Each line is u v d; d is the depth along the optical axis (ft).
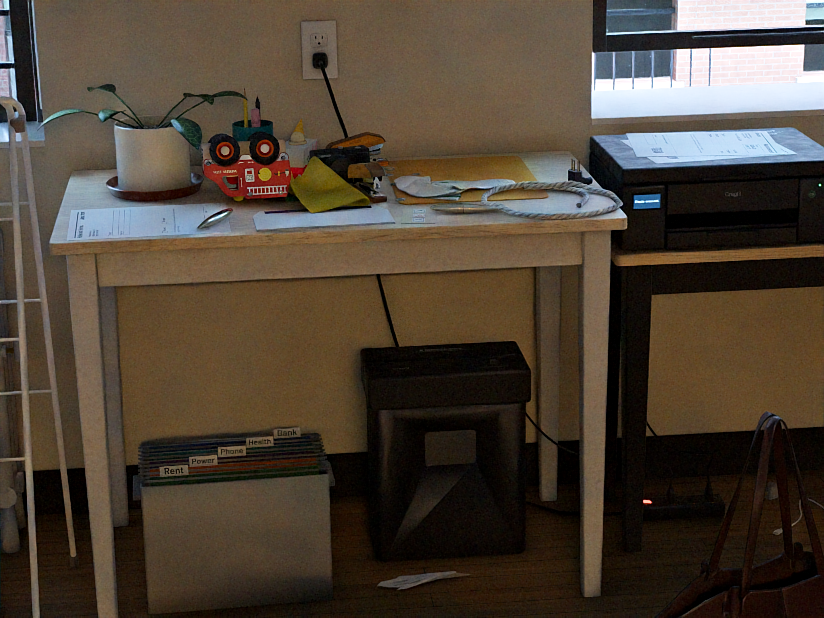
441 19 12.024
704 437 13.072
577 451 13.005
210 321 12.463
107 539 10.914
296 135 11.609
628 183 11.170
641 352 11.547
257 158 10.927
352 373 12.675
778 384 13.021
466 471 11.747
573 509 12.643
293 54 11.993
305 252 10.545
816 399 13.084
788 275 11.533
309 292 12.474
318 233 10.395
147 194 11.135
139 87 11.955
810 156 11.359
